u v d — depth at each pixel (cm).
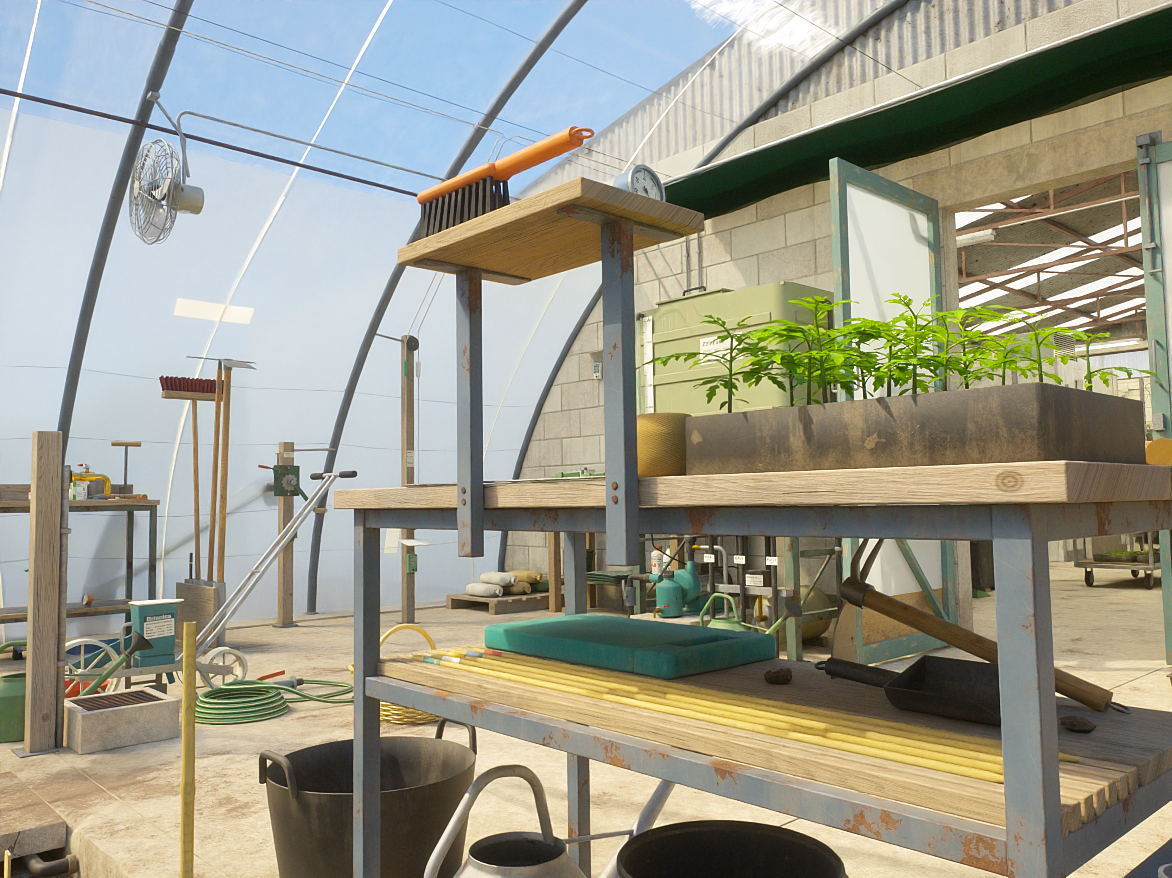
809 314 439.9
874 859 190.0
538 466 704.2
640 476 102.0
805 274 534.3
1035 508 69.6
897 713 101.9
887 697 102.2
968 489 70.7
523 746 282.0
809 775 84.9
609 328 96.9
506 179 105.4
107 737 285.2
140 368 511.4
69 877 215.6
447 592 699.6
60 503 290.9
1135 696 338.7
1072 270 1140.2
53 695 286.2
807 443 83.8
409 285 574.6
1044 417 69.3
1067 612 582.2
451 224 108.3
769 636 137.2
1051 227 970.3
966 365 94.0
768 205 555.2
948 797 75.3
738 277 569.8
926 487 73.2
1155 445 95.4
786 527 85.2
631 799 230.5
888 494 75.5
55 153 417.7
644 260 629.3
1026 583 69.1
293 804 156.8
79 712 283.4
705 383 99.2
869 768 81.4
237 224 487.3
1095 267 1142.4
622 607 633.4
